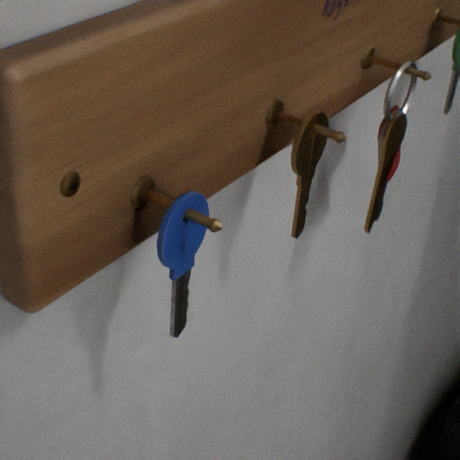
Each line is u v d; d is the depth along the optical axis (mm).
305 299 478
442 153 603
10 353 269
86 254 257
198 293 364
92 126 237
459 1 462
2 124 214
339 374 591
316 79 347
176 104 268
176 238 261
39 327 277
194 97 275
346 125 434
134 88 246
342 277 519
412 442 929
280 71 318
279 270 430
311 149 322
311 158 325
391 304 639
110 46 231
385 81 457
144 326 335
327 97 363
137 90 248
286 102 332
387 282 607
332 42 347
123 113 246
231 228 368
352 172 466
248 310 416
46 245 239
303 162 320
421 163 569
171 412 385
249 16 285
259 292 419
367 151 474
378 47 390
